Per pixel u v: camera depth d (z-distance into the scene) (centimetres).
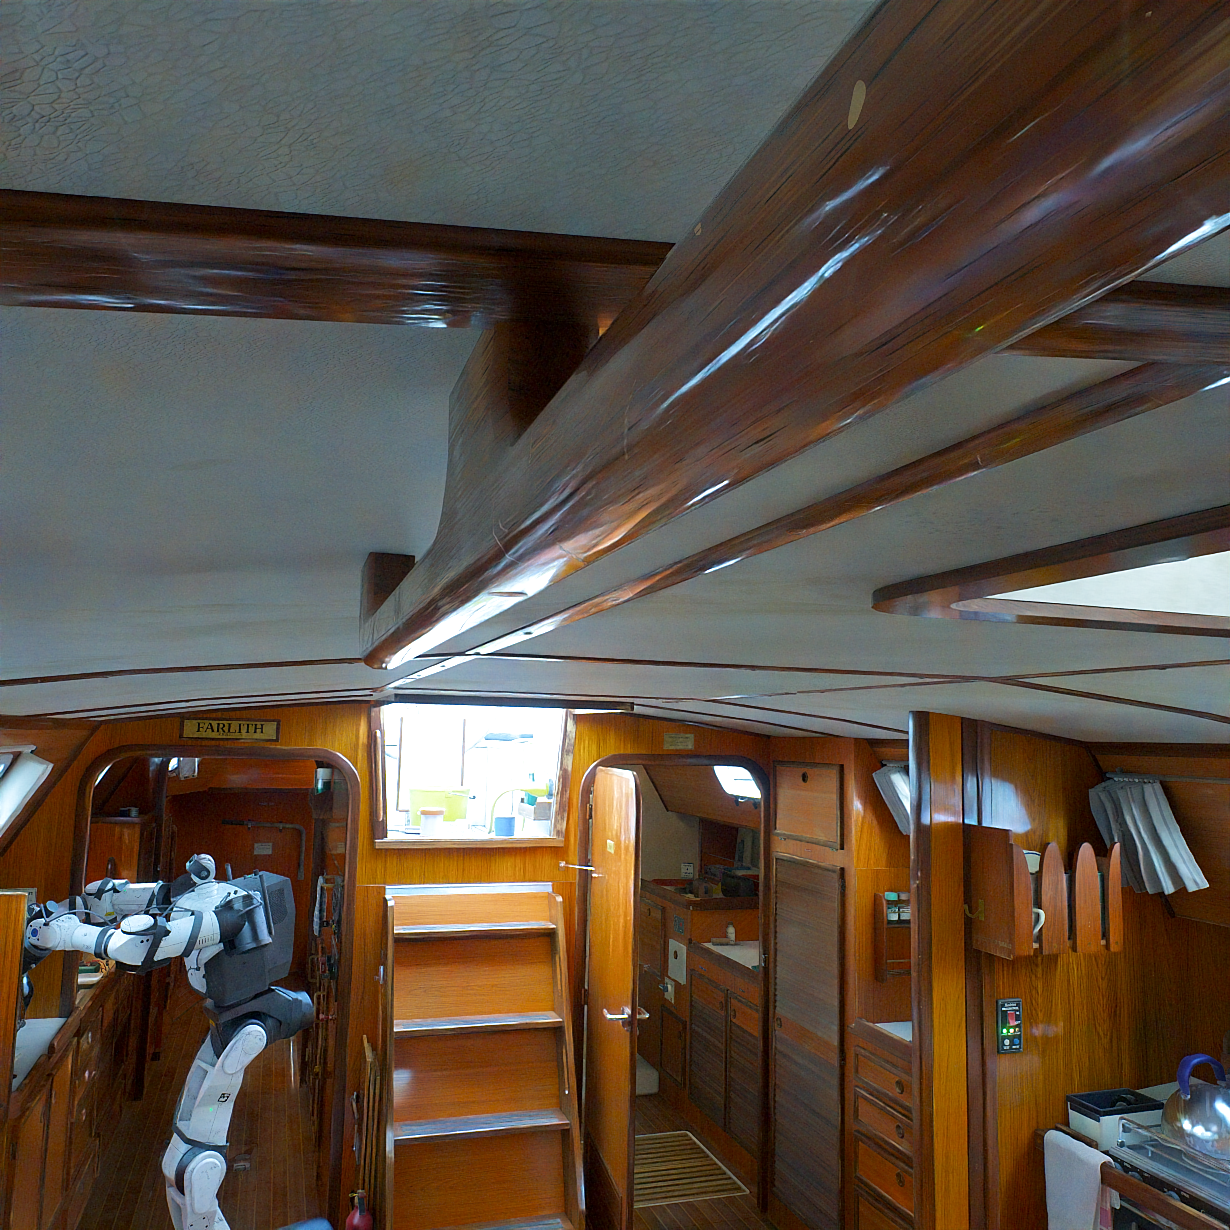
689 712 349.3
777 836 405.7
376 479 38.3
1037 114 6.2
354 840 365.2
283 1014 304.3
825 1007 365.7
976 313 8.2
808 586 77.1
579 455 15.2
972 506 50.2
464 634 113.6
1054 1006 251.8
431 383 27.8
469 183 17.5
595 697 300.4
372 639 49.5
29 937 267.9
